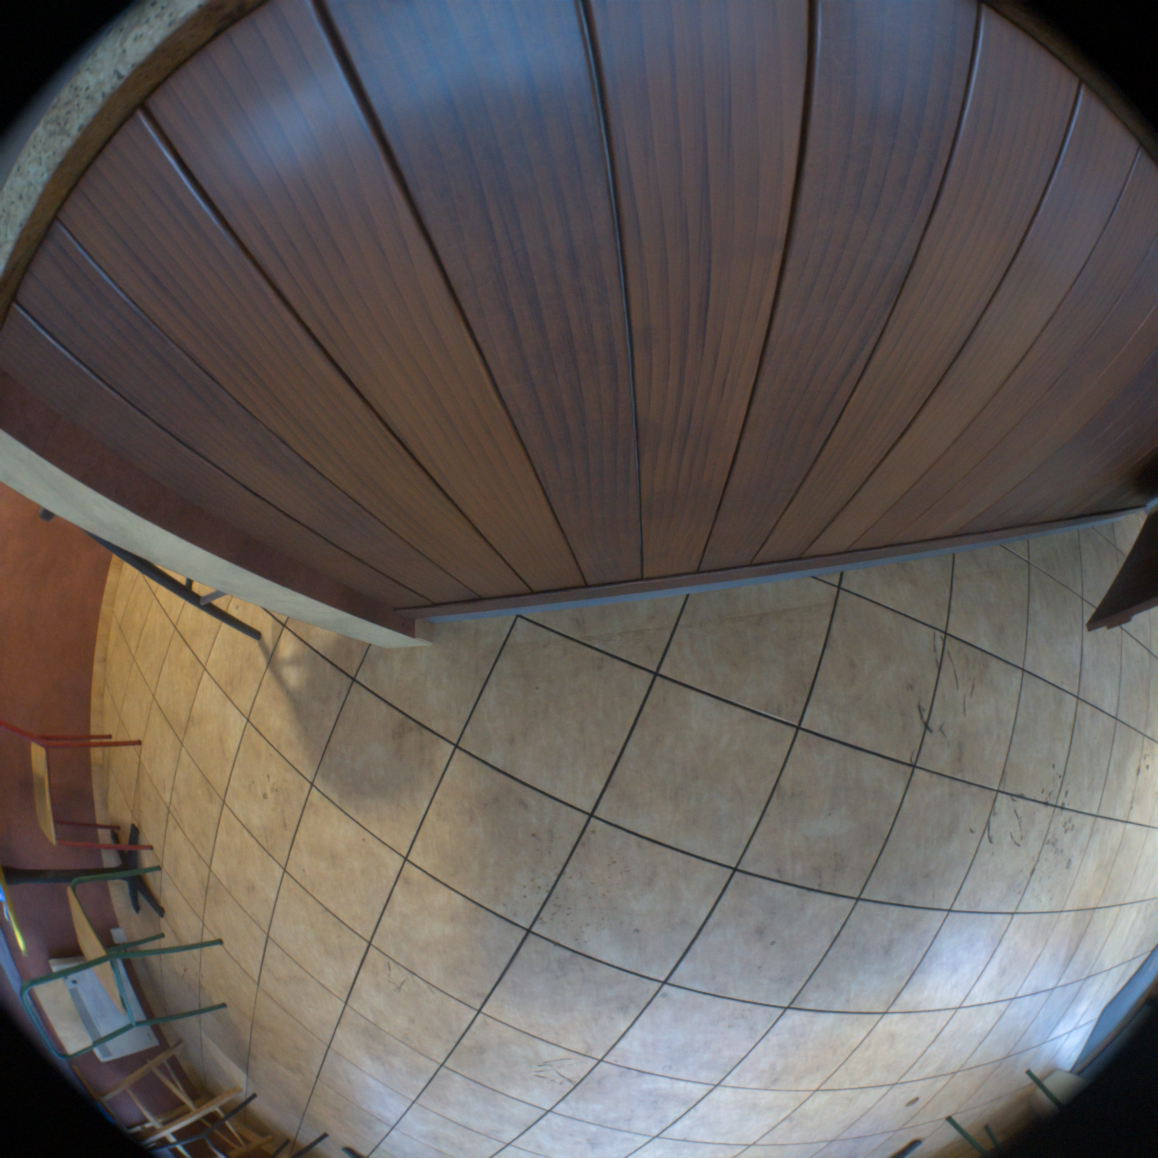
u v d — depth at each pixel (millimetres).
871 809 606
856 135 86
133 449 214
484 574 595
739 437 337
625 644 802
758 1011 479
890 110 65
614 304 202
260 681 902
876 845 576
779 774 673
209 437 239
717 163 118
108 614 1134
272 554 438
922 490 426
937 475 388
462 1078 463
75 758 755
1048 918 314
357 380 231
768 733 701
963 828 530
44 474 141
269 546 432
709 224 152
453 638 859
